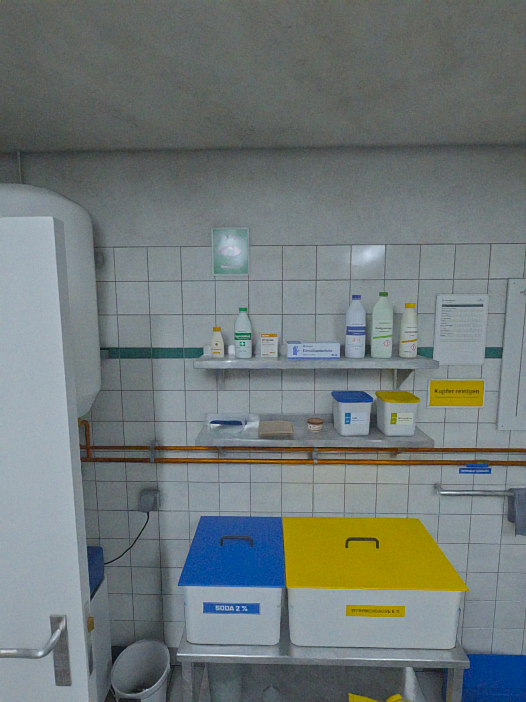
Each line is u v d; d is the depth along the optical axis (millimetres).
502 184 1455
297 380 1579
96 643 1521
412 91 1082
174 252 1525
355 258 1507
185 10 787
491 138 1382
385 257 1505
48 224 726
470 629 1707
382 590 1161
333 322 1543
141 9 784
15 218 726
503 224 1474
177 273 1535
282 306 1542
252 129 1305
